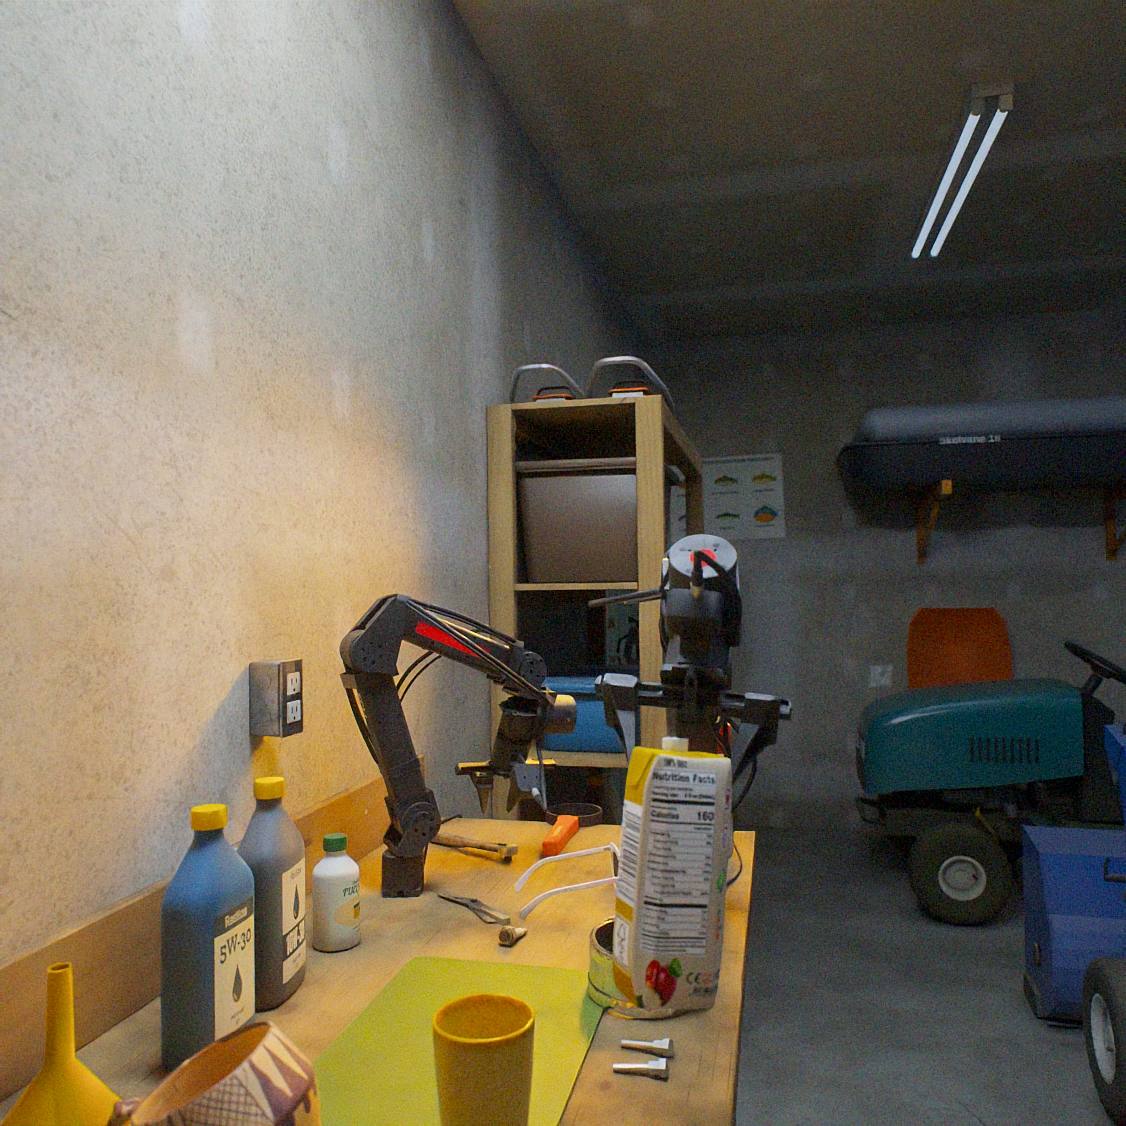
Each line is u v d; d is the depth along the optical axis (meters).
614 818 2.614
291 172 1.415
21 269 0.902
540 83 2.518
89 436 0.987
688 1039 0.923
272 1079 0.638
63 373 0.953
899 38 2.330
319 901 1.156
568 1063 0.872
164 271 1.115
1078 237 3.726
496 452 2.329
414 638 1.370
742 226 3.560
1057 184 3.216
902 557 4.936
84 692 0.973
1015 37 2.333
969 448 4.147
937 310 4.723
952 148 2.843
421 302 1.931
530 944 1.170
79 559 0.970
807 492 5.054
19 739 0.889
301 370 1.434
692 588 0.779
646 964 0.702
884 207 3.396
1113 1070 2.333
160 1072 0.874
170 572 1.115
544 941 1.179
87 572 0.981
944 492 4.145
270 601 1.334
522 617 2.652
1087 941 2.712
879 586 4.960
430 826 1.359
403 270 1.840
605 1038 0.927
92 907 0.979
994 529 4.835
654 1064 0.853
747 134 2.823
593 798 2.536
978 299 4.545
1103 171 3.117
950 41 2.346
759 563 5.105
